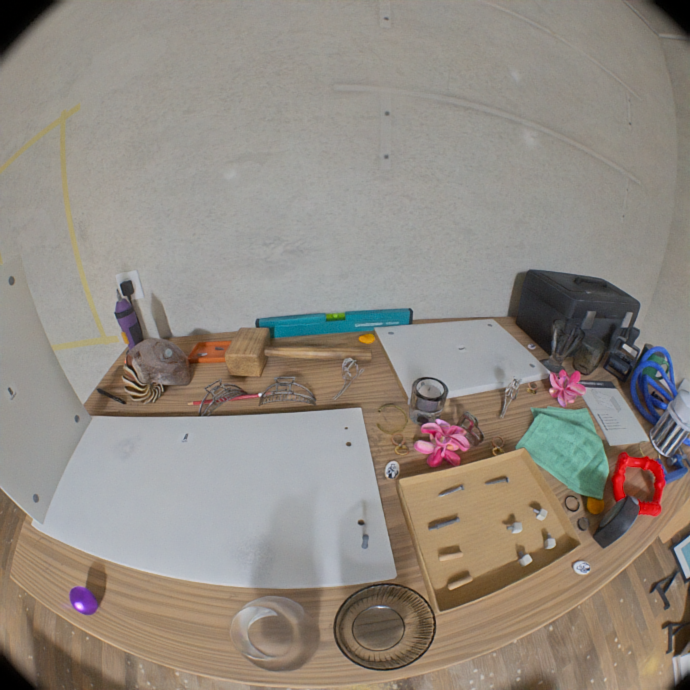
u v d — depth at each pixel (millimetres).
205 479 348
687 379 696
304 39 358
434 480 373
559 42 308
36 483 220
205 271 652
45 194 389
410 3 298
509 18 291
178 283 655
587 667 287
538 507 315
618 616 415
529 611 196
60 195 415
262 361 579
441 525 309
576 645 403
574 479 342
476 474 376
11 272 198
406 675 157
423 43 380
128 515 275
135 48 247
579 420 444
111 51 216
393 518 331
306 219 623
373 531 300
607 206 642
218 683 396
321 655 181
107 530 245
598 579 197
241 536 285
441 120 509
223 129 465
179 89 374
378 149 546
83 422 383
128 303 507
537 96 449
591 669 267
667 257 750
